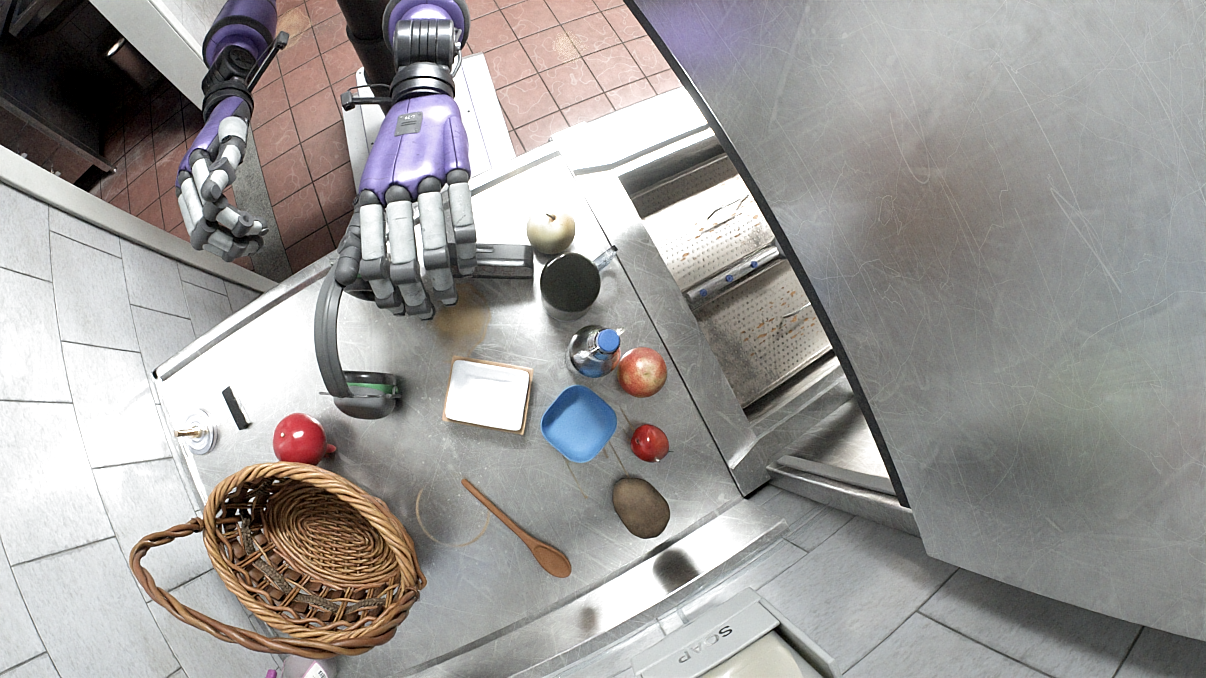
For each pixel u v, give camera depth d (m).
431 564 0.676
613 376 0.753
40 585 0.241
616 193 0.796
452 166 0.513
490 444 0.715
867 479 0.514
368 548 0.659
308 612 0.562
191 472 0.628
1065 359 0.156
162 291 0.754
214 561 0.500
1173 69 0.065
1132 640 0.139
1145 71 0.076
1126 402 0.127
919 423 0.281
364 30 0.870
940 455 0.270
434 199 0.503
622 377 0.698
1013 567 0.223
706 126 0.835
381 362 0.711
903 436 0.303
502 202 0.770
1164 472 0.109
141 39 0.964
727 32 0.279
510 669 0.548
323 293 0.519
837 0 0.190
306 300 0.707
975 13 0.130
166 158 1.537
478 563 0.686
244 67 0.590
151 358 0.653
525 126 1.747
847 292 0.302
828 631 0.374
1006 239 0.169
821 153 0.262
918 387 0.269
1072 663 0.167
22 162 0.372
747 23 0.258
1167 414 0.105
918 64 0.170
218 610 0.535
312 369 0.694
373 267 0.499
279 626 0.500
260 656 0.561
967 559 0.270
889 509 0.448
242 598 0.502
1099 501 0.149
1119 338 0.125
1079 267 0.136
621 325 0.766
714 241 0.955
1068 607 0.208
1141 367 0.116
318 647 0.345
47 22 0.809
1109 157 0.105
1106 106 0.097
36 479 0.304
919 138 0.191
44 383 0.371
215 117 0.507
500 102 1.749
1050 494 0.183
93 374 0.485
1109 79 0.091
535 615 0.680
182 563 0.515
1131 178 0.099
